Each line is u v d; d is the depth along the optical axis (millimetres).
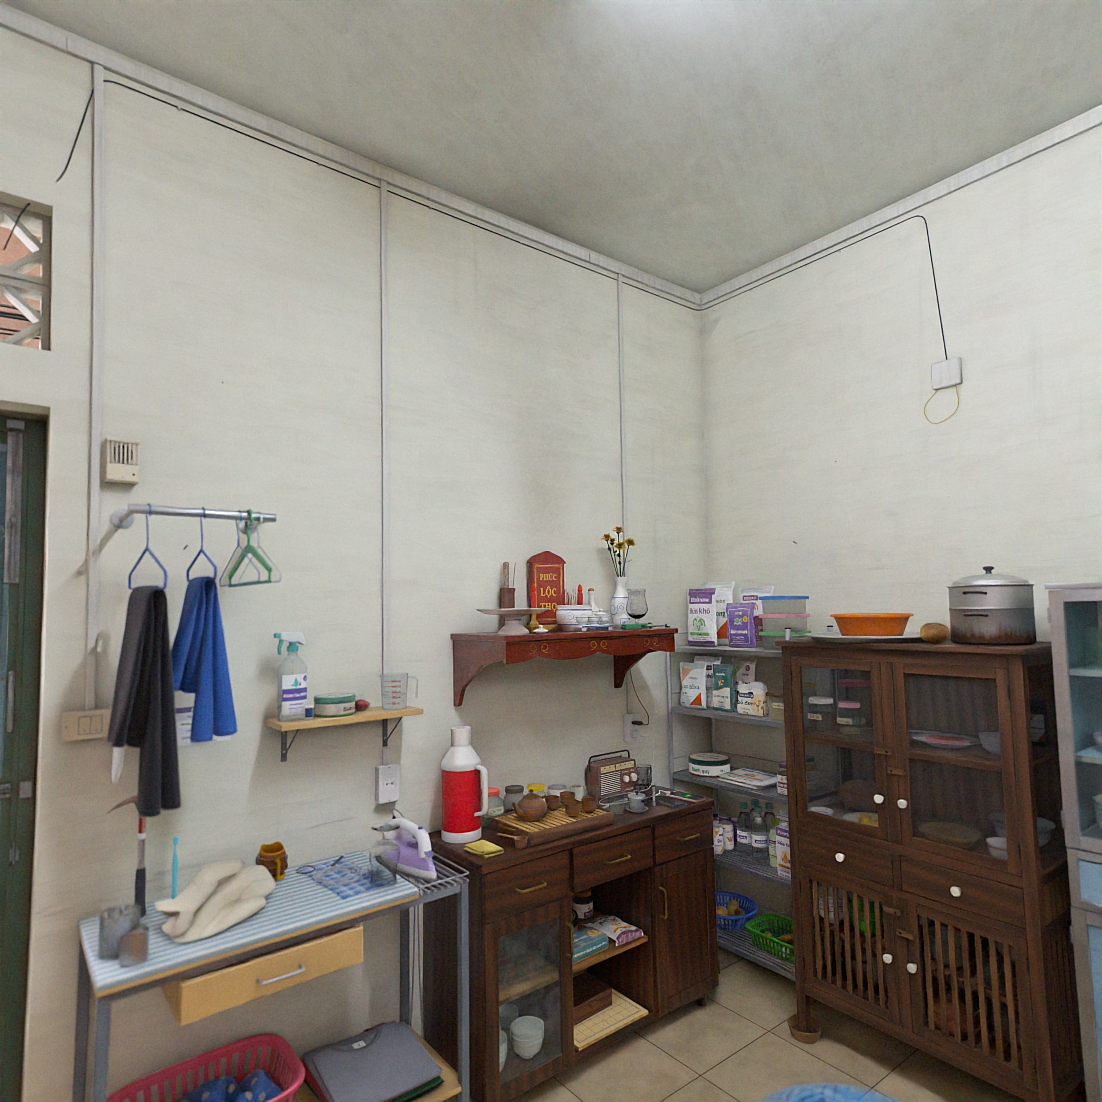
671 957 2734
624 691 3232
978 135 2537
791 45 2111
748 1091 2392
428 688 2612
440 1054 2413
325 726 2367
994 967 2184
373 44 2079
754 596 3236
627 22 2016
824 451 3151
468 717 2711
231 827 2171
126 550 2041
